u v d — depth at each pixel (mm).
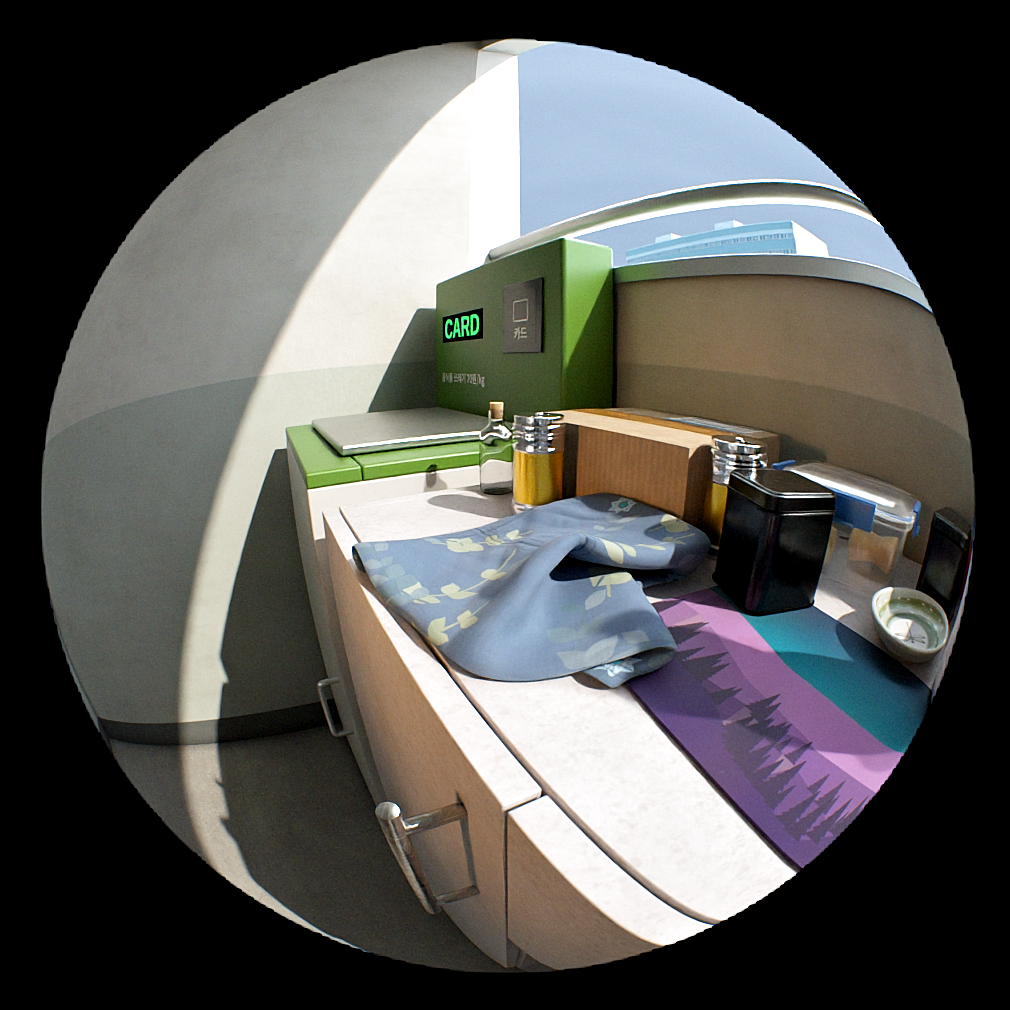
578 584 282
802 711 168
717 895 84
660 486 356
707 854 107
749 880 84
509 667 217
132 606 824
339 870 698
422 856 468
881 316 300
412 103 804
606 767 160
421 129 858
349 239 895
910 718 121
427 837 350
